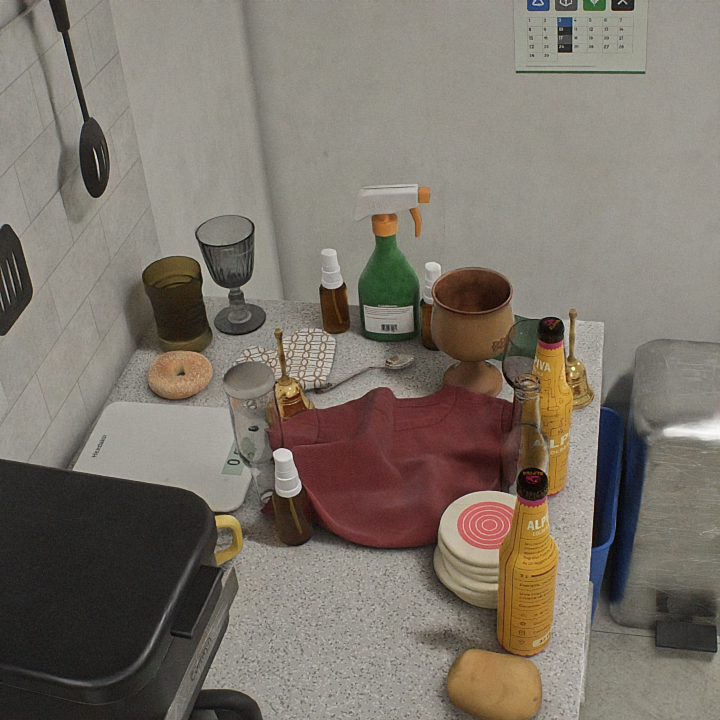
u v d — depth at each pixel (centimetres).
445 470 123.2
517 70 178.2
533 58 176.2
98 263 133.4
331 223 206.4
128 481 79.1
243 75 184.5
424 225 202.1
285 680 103.2
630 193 188.3
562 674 101.2
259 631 108.1
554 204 193.2
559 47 174.0
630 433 195.4
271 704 101.1
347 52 182.9
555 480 118.0
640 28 168.8
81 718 70.5
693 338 205.0
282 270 216.1
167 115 153.4
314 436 129.2
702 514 188.1
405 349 142.5
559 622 106.1
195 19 160.4
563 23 171.2
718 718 194.3
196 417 132.2
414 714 99.1
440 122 187.7
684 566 197.6
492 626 106.4
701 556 194.9
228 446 127.6
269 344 145.6
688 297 199.3
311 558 115.3
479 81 181.1
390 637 106.3
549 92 179.6
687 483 184.2
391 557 114.6
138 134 144.1
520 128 185.1
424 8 174.9
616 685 202.2
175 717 72.4
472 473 123.0
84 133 116.8
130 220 141.8
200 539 74.1
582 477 121.6
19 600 70.7
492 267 204.8
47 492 78.7
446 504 118.5
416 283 139.3
